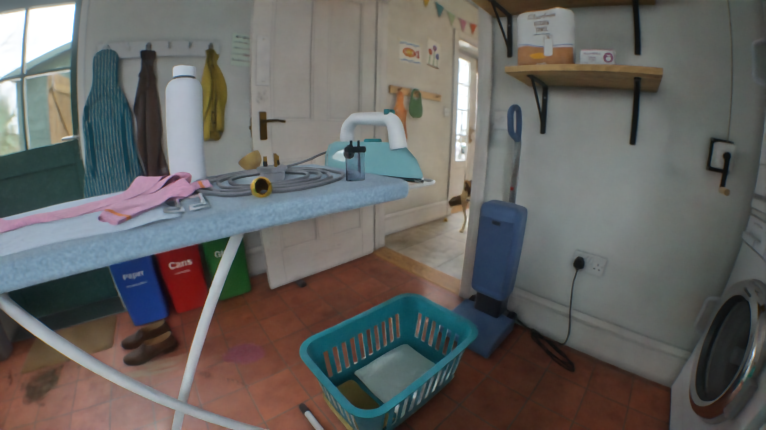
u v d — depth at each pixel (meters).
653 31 0.641
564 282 1.145
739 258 0.537
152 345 0.930
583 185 1.011
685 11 0.522
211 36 1.208
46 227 0.186
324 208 0.342
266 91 1.306
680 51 0.592
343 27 1.516
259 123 1.326
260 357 1.074
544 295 1.231
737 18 0.384
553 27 0.745
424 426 0.807
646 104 0.749
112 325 1.038
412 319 1.189
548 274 1.200
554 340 1.194
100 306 1.159
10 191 0.693
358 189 0.380
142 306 1.108
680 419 0.540
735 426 0.264
